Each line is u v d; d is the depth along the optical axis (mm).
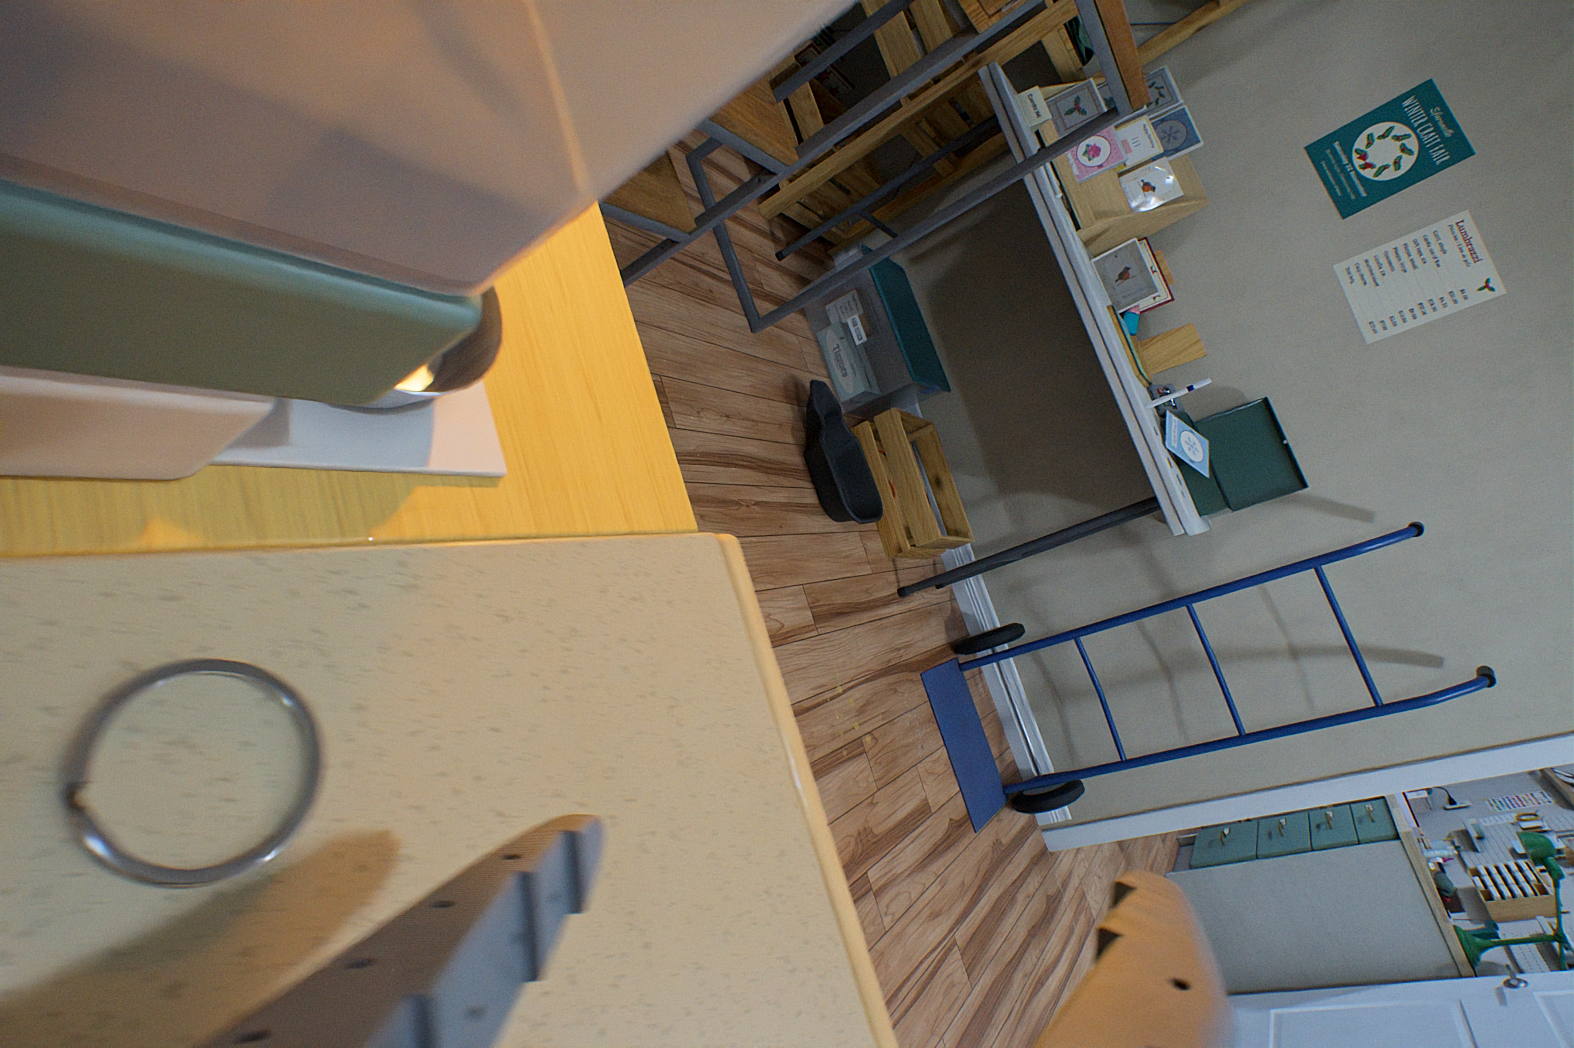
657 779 190
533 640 176
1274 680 2114
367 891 131
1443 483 1939
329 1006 71
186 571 126
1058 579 2389
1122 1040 68
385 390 295
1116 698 2308
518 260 253
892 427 2230
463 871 92
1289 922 3075
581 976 156
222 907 115
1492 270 1893
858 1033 216
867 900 1563
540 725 169
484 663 164
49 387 233
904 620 2161
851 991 220
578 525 488
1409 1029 2577
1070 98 2118
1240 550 2153
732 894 197
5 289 191
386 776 140
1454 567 1929
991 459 2489
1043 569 2410
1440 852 3859
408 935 81
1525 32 1865
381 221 219
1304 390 2081
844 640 1859
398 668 149
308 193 196
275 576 137
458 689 157
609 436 543
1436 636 1946
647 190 1344
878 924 1564
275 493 347
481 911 85
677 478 588
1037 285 2420
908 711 1989
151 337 224
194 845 114
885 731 1860
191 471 308
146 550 302
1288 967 3076
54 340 213
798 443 2033
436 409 425
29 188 172
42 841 102
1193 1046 67
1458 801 4542
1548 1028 2380
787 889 214
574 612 188
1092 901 2531
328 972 76
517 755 162
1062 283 2383
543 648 177
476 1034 82
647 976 168
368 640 146
